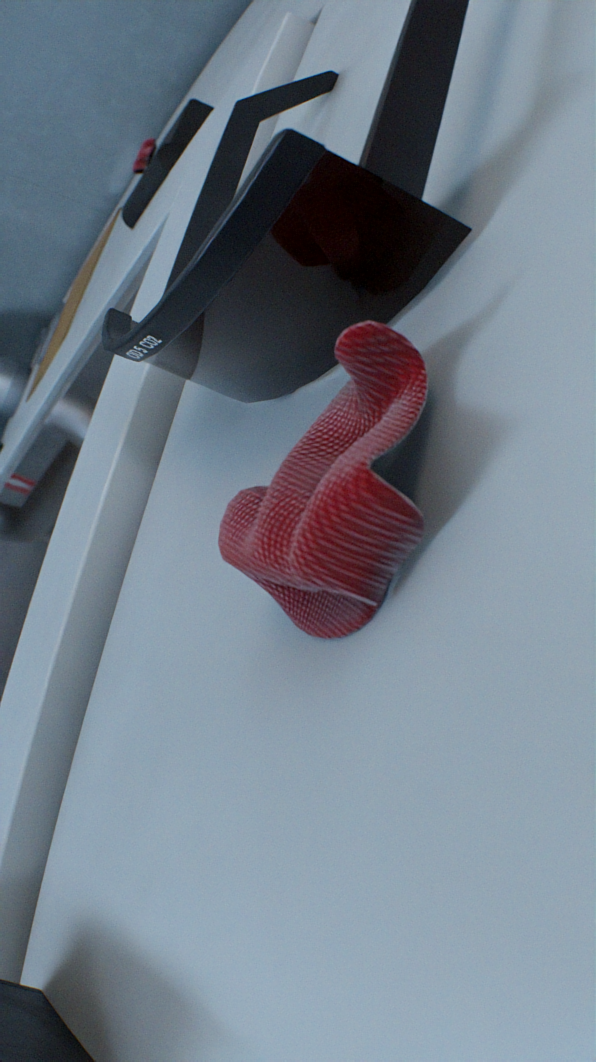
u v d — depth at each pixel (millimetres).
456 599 136
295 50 438
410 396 160
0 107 1145
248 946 152
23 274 1604
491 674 121
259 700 187
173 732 227
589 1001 81
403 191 163
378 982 115
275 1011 135
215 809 187
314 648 173
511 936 97
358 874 131
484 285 162
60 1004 236
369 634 156
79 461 443
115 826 244
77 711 328
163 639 263
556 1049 81
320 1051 119
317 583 150
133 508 353
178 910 185
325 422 175
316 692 166
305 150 155
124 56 1016
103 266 1028
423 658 138
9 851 305
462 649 130
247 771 180
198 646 233
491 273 162
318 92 331
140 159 1027
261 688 188
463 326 165
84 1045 207
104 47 1003
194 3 907
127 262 611
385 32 298
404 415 156
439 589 141
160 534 309
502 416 142
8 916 299
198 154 501
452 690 128
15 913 300
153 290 433
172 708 234
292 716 171
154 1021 174
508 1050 88
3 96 1120
